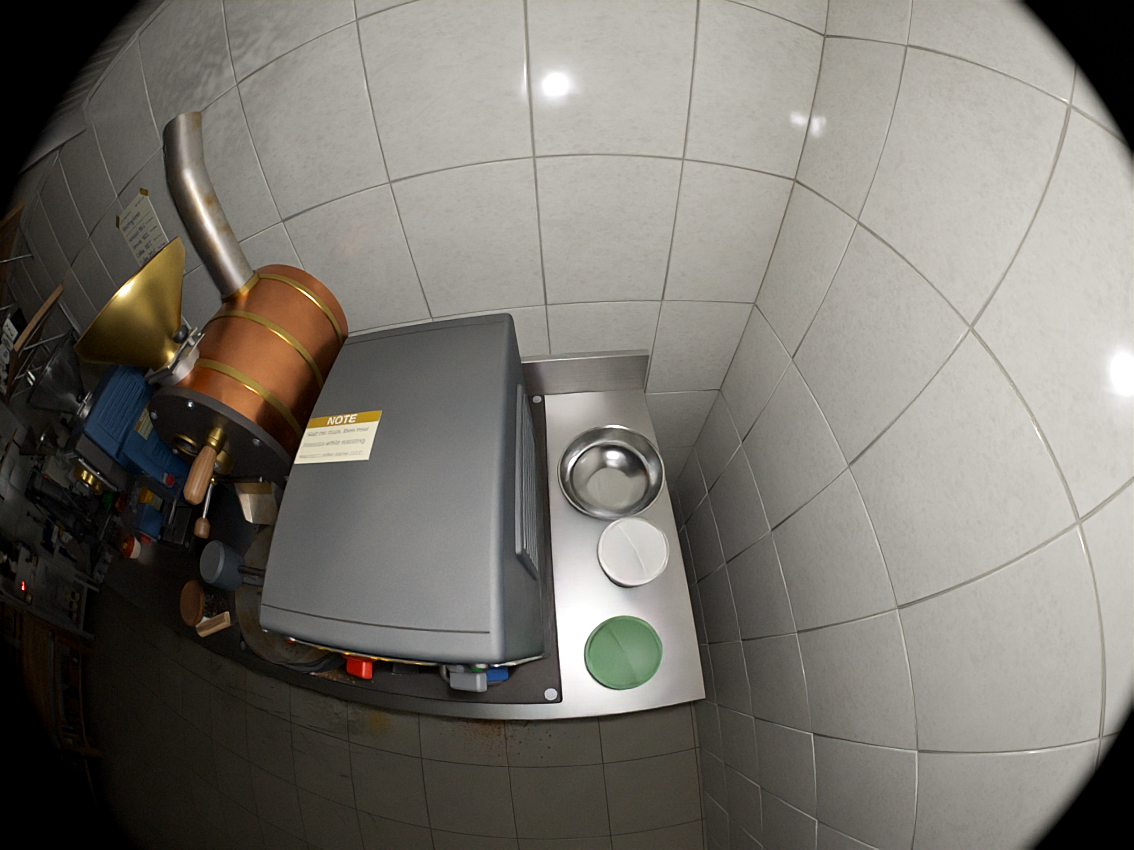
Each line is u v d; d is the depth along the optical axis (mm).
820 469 445
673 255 504
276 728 750
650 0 182
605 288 552
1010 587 121
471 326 335
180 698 625
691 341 663
